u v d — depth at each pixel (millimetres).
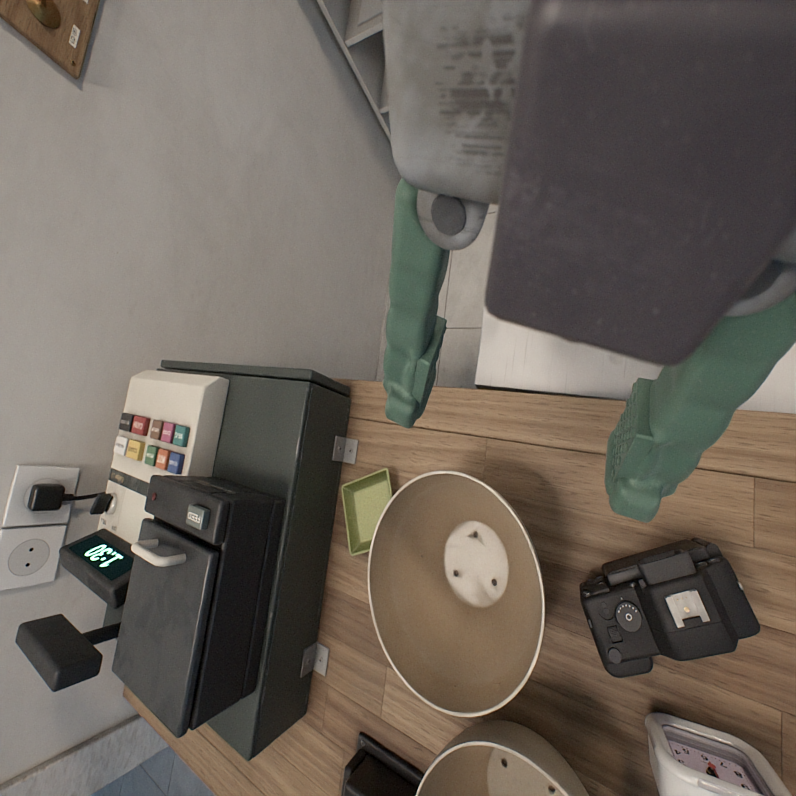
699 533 338
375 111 1381
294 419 473
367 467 529
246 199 917
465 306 1498
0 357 545
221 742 578
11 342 555
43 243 581
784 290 67
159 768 1927
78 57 594
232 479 513
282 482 465
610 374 484
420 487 385
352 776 412
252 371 537
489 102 56
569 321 52
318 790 482
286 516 453
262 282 978
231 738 436
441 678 348
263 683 432
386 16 55
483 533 428
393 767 432
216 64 824
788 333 74
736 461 334
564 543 390
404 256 103
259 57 926
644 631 292
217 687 381
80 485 644
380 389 541
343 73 1232
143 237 710
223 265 870
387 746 447
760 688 303
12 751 585
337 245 1260
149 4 695
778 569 309
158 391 571
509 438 437
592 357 499
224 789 559
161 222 739
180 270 779
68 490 622
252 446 504
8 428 558
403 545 415
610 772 341
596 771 346
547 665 379
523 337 550
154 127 716
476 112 57
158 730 654
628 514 132
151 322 733
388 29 56
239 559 397
